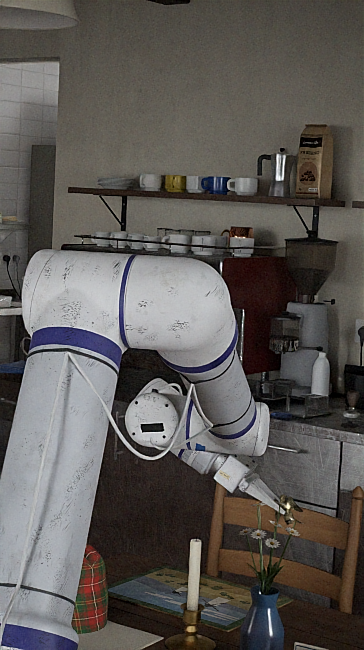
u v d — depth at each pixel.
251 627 2.171
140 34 4.929
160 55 4.875
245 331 4.266
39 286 1.707
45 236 7.706
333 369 4.476
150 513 4.227
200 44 4.754
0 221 7.414
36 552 1.548
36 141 7.845
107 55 5.039
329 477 3.791
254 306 4.296
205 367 1.789
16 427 1.642
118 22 4.993
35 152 7.718
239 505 2.926
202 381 1.876
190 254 4.297
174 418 2.196
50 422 1.594
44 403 1.630
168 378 4.602
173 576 2.682
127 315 1.683
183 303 1.664
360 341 4.327
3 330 7.783
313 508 3.832
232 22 4.658
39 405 1.631
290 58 4.513
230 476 2.335
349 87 4.375
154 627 2.375
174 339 1.687
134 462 4.201
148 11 4.897
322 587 2.796
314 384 4.052
